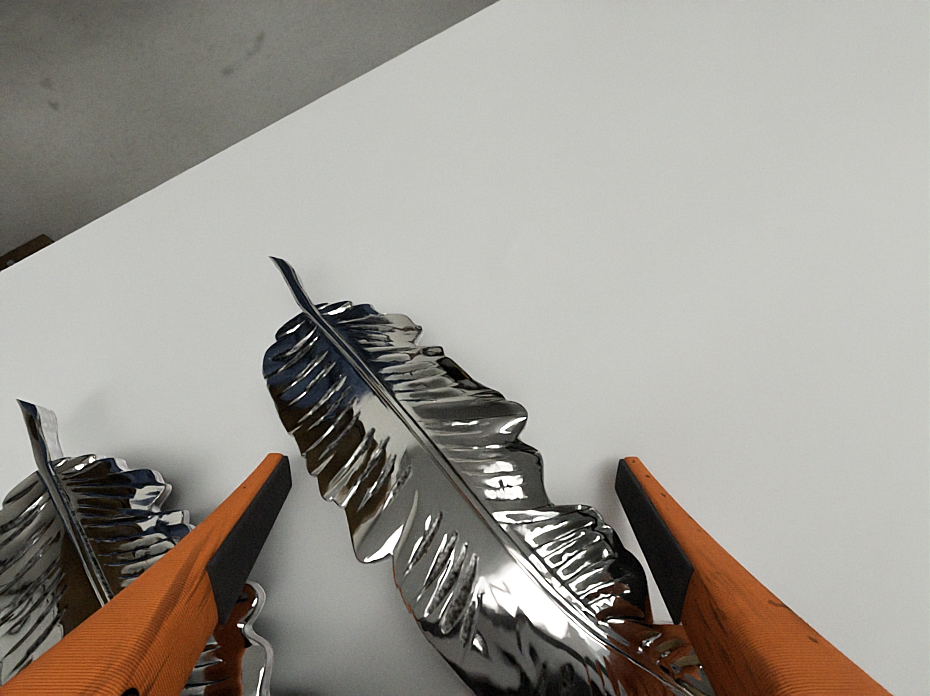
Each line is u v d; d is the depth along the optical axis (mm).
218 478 119
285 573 109
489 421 98
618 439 118
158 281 144
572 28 183
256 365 131
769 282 134
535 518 90
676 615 77
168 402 128
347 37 660
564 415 121
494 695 80
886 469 112
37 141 522
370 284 140
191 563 71
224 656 83
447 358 107
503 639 82
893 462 112
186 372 131
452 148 160
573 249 141
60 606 88
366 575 108
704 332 128
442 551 88
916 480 111
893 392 119
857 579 103
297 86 665
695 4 185
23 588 91
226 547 76
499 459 94
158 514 96
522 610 83
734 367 124
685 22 181
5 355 136
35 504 99
